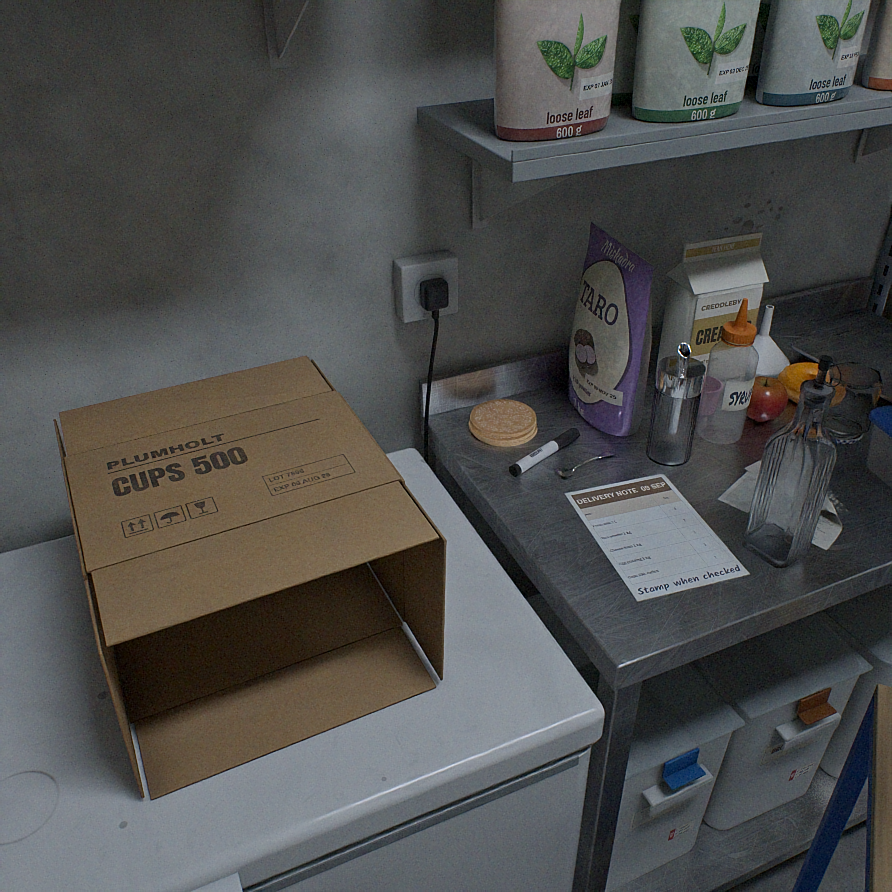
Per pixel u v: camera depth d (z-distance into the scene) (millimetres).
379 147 1085
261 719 849
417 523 785
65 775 803
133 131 959
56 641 940
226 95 979
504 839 915
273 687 881
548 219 1244
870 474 1175
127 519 794
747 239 1249
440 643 853
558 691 877
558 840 966
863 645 1392
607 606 975
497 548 1568
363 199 1112
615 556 1042
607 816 1106
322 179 1076
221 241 1064
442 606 821
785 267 1496
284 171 1051
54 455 1120
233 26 945
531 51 875
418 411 1329
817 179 1419
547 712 856
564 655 919
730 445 1236
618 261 1173
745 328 1156
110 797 783
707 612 966
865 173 1457
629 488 1153
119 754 821
